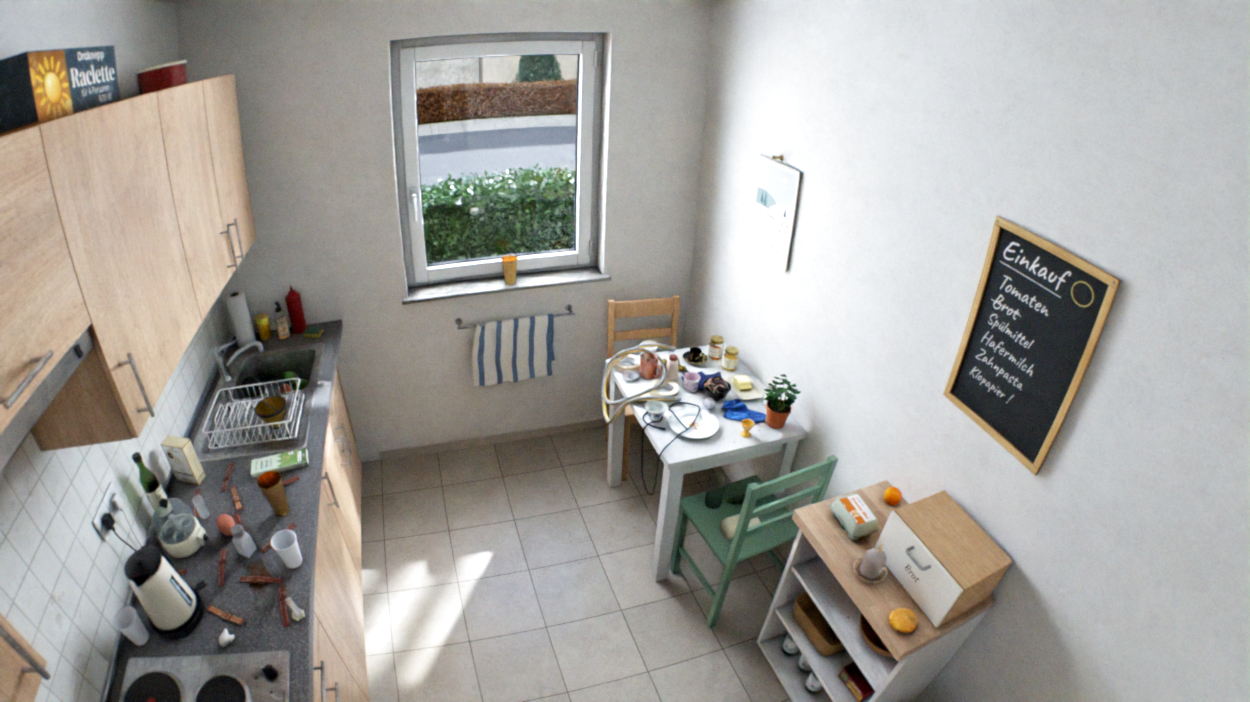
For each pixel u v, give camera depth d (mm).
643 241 3021
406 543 2643
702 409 2439
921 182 1542
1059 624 1163
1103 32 853
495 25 2235
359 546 2369
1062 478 1179
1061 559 1174
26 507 827
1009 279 1288
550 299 3017
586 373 3321
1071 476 1151
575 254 3042
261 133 2108
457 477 3079
